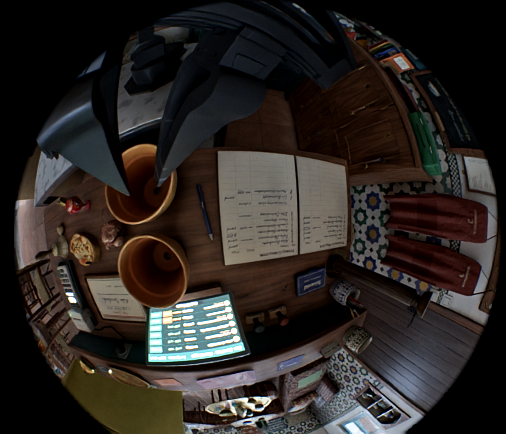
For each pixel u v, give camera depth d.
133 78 0.134
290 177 0.373
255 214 0.364
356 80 0.340
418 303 0.175
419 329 0.466
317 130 0.816
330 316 0.451
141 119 0.221
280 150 0.365
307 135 0.934
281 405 1.738
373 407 0.516
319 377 1.326
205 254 0.359
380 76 0.197
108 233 0.223
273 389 1.464
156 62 0.114
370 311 0.974
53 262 0.169
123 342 0.298
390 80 0.202
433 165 0.239
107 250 0.273
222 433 1.151
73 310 0.188
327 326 0.406
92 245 0.233
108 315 0.277
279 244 0.397
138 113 0.211
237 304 0.408
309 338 0.365
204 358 0.229
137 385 0.212
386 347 0.718
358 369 0.953
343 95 0.485
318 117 0.754
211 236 0.349
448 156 0.209
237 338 0.271
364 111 0.425
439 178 0.333
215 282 0.379
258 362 0.309
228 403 0.876
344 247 0.491
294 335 0.397
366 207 0.971
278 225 0.387
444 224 0.346
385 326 0.788
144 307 0.311
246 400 0.972
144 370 0.221
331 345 0.379
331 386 1.244
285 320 0.385
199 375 0.269
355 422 0.565
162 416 0.293
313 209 0.409
